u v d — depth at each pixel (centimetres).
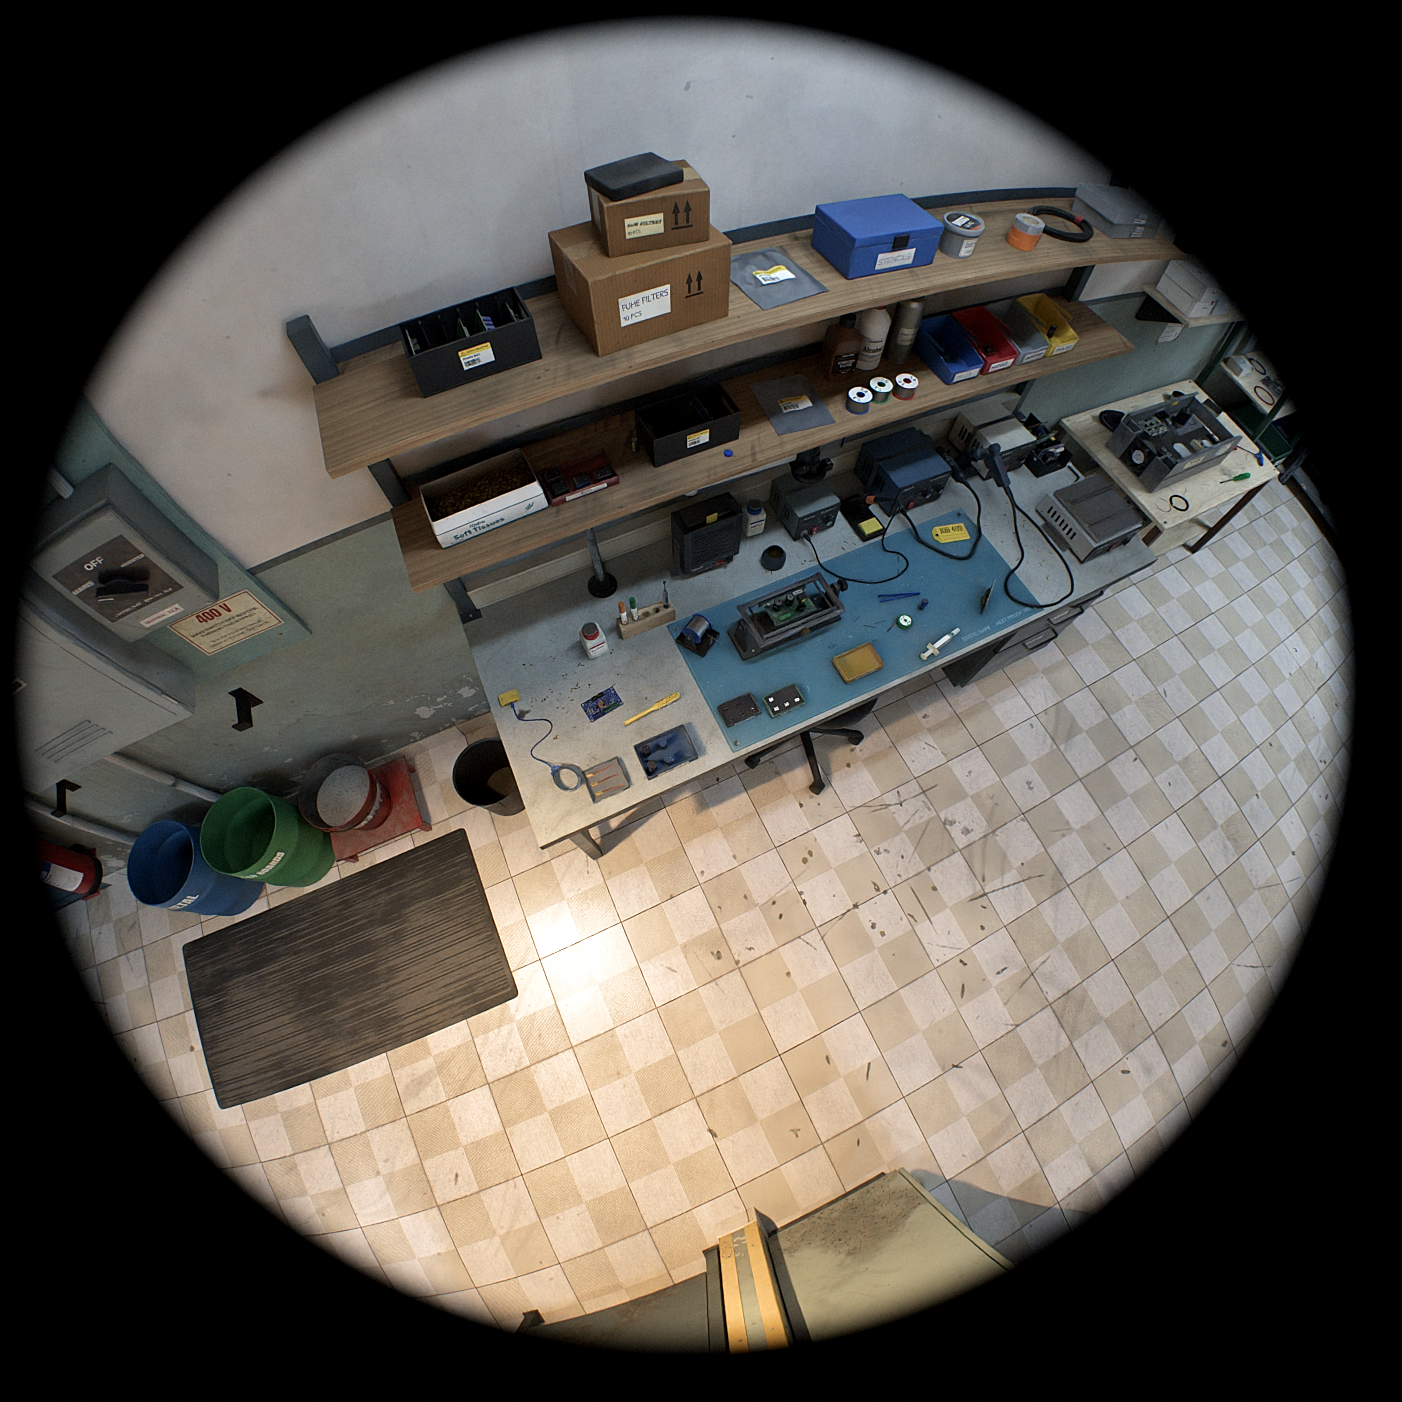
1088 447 210.1
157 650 121.2
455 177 78.2
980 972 190.9
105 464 83.5
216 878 179.9
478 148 75.9
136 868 172.7
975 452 167.1
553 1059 182.3
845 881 205.1
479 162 77.8
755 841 211.5
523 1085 178.9
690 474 122.3
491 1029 186.1
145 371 78.2
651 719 146.4
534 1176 167.2
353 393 89.6
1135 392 225.2
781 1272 130.6
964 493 176.3
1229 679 235.4
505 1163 168.7
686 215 79.1
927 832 211.7
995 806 215.1
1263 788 213.9
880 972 192.1
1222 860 202.7
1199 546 259.5
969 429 174.1
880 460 165.2
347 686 172.7
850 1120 173.1
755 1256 133.0
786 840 211.5
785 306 96.7
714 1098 177.0
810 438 126.4
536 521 117.7
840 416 129.3
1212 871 201.2
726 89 81.0
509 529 116.9
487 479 117.7
